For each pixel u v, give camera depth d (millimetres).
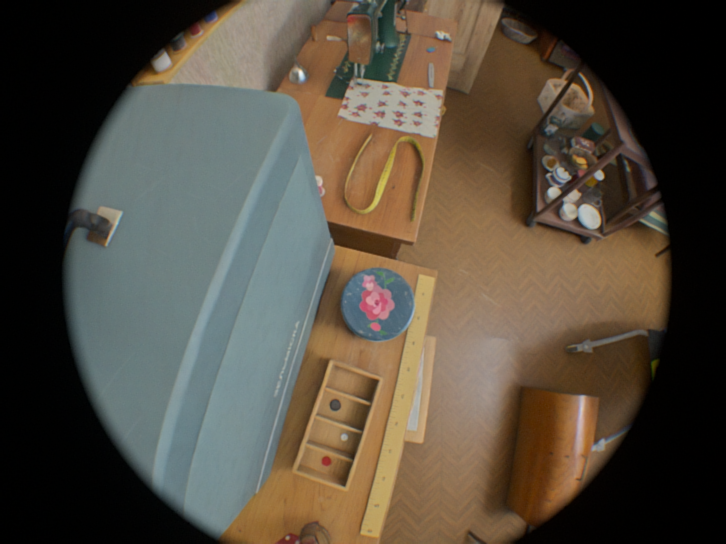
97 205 181
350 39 546
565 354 1254
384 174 616
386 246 662
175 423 146
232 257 176
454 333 1271
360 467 448
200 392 169
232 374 212
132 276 166
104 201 182
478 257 1384
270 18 646
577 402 915
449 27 806
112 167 191
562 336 1280
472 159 1561
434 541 1004
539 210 1335
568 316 1310
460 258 1379
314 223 346
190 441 165
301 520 417
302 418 468
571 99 1698
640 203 1151
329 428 460
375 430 467
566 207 1318
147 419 141
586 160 1439
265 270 231
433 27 801
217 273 169
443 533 1016
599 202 1364
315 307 494
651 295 1359
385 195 601
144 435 138
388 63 725
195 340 158
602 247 1431
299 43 861
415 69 727
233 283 184
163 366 151
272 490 430
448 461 1110
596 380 1219
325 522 418
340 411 469
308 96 682
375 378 460
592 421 890
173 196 184
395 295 479
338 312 524
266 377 303
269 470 423
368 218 584
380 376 465
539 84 1810
